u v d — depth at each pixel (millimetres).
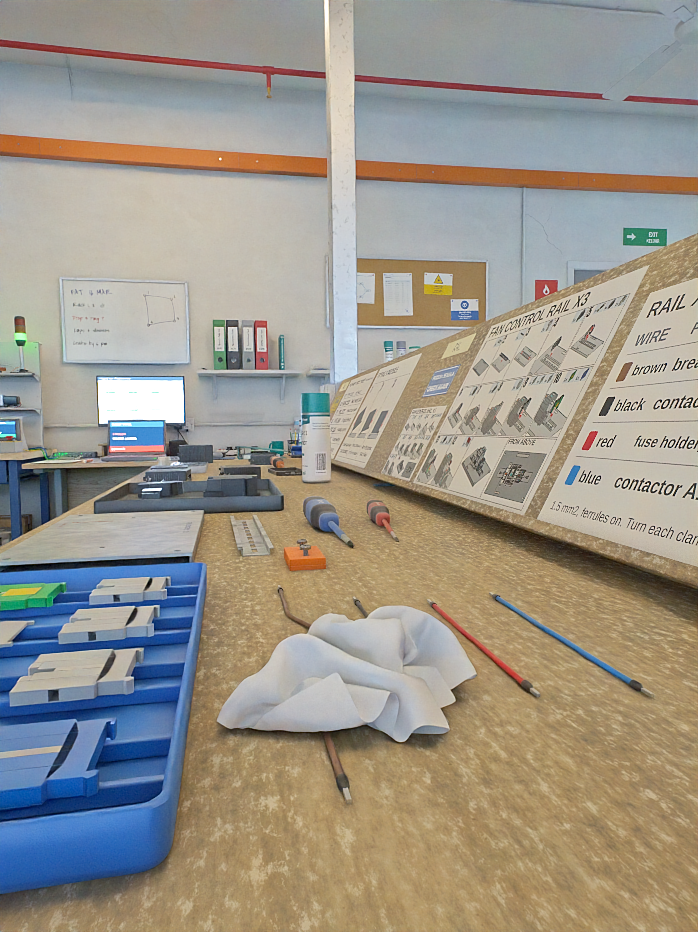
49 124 4244
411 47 4035
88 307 4334
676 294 628
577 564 587
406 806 219
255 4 3621
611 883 183
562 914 172
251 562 612
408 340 4749
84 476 4247
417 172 4613
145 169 4361
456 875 186
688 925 169
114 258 4357
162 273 4417
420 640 328
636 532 515
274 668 283
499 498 770
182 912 174
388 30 3863
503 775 238
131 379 4222
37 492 4356
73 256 4312
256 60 4153
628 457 572
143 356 4413
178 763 219
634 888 181
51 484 4369
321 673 293
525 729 273
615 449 596
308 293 4600
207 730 275
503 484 778
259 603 470
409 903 176
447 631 324
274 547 686
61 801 214
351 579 539
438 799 223
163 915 173
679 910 174
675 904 176
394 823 210
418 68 4266
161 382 4256
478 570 567
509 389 904
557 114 4851
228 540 733
